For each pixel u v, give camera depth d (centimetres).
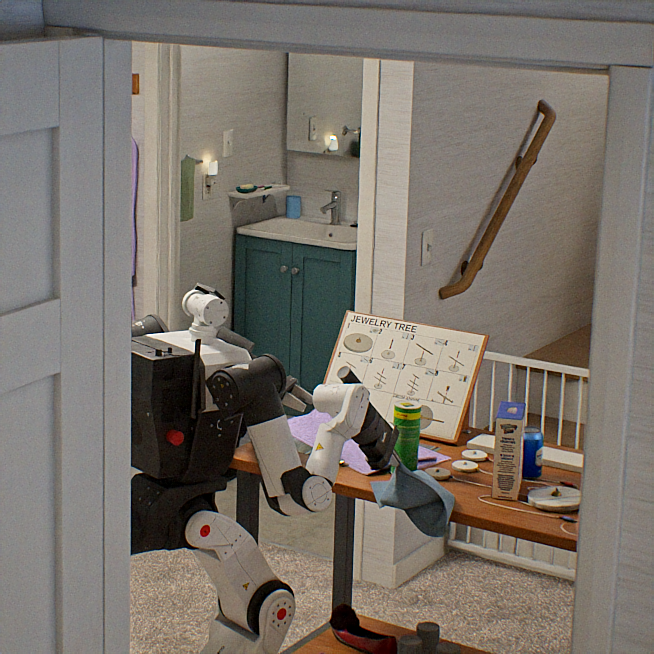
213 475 377.4
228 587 387.9
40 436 232.5
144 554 565.9
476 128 546.9
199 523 370.1
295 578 547.8
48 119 222.4
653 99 186.8
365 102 513.9
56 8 233.4
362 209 521.3
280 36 212.9
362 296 527.0
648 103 185.9
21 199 221.7
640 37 185.0
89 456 241.6
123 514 259.0
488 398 586.0
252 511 412.2
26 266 224.5
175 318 587.1
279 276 712.5
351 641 442.1
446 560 565.7
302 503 348.8
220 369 349.0
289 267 707.6
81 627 245.6
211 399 358.8
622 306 191.8
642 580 197.9
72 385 235.4
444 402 425.4
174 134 569.0
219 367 359.7
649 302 191.3
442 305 544.0
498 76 555.6
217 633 397.3
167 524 367.1
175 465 362.0
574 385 592.3
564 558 550.7
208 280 713.0
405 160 510.9
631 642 200.2
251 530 413.0
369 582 545.7
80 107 228.5
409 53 203.7
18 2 230.8
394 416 394.3
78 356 235.8
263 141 734.4
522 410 383.3
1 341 219.5
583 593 201.5
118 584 260.5
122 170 246.4
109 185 242.3
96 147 233.1
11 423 226.1
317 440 361.2
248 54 714.6
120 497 257.6
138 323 385.5
